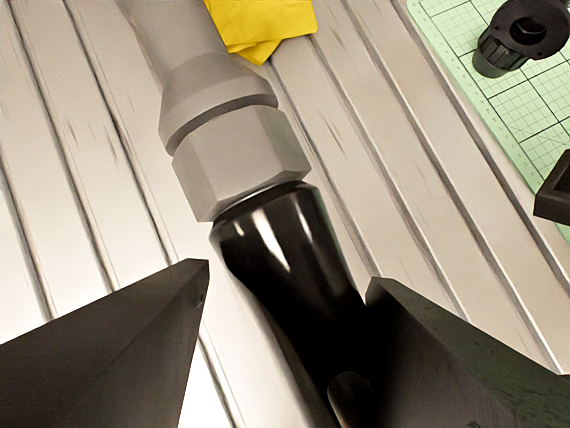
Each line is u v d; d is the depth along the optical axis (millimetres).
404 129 387
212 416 311
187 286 97
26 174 348
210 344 336
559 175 66
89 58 394
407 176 375
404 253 356
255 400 316
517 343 344
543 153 389
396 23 418
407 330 91
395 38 413
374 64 417
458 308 354
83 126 363
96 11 394
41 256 332
